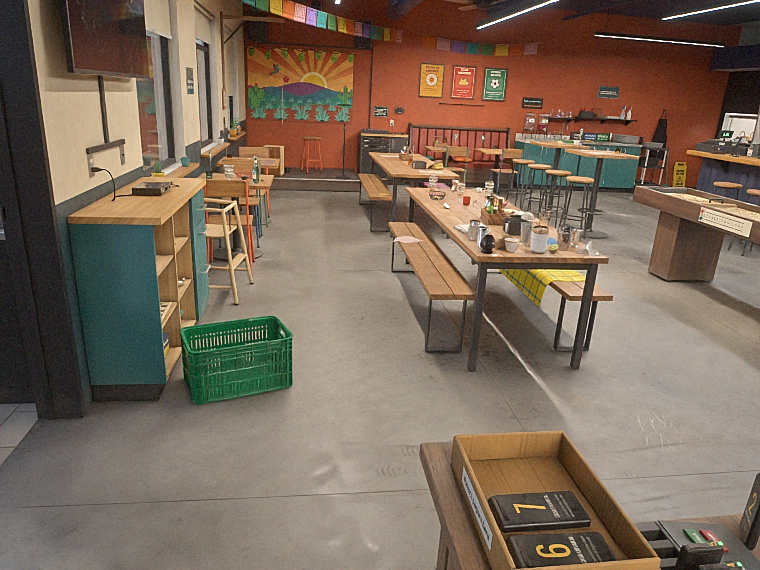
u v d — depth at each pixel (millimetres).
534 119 10900
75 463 2389
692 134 11449
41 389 2640
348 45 9994
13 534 1992
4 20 2118
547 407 3047
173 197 3078
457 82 10457
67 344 2584
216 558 1947
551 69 10622
